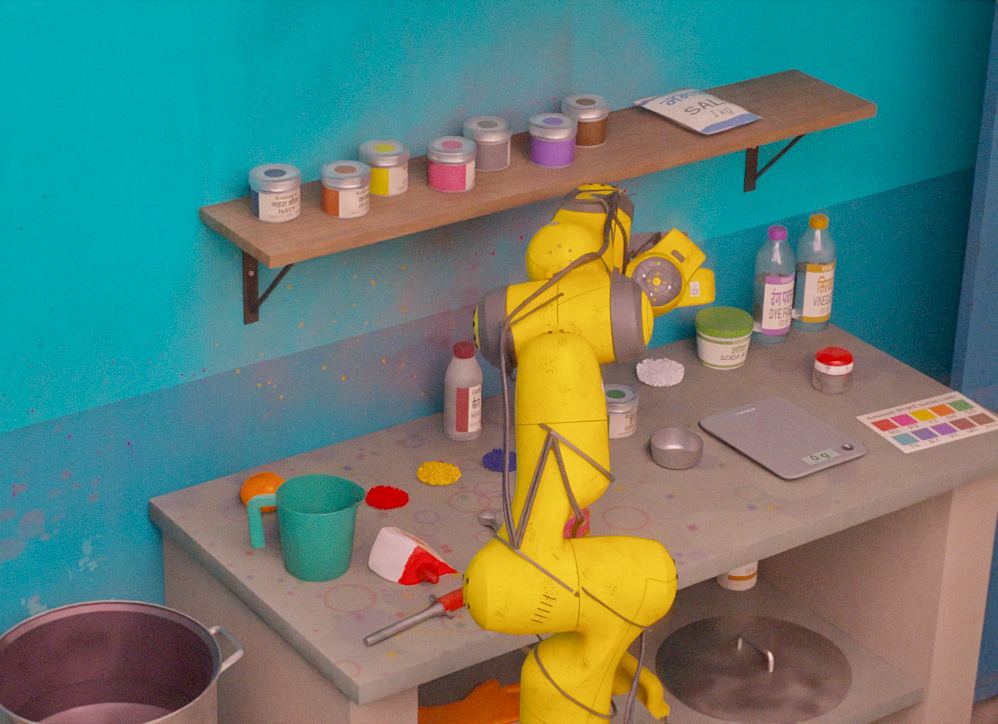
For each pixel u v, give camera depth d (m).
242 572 3.465
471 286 3.855
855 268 4.356
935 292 4.507
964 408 3.958
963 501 3.910
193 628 3.413
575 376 2.928
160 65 3.379
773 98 3.948
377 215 3.490
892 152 4.297
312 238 3.413
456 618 3.371
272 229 3.437
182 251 3.517
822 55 4.107
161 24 3.355
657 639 4.162
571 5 3.756
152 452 3.621
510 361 3.034
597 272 3.059
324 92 3.553
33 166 3.325
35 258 3.382
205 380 3.626
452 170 3.551
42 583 3.597
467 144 3.572
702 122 3.776
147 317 3.525
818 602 4.239
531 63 3.754
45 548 3.577
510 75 3.739
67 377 3.486
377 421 3.850
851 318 4.401
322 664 3.295
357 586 3.439
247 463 3.732
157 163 3.436
